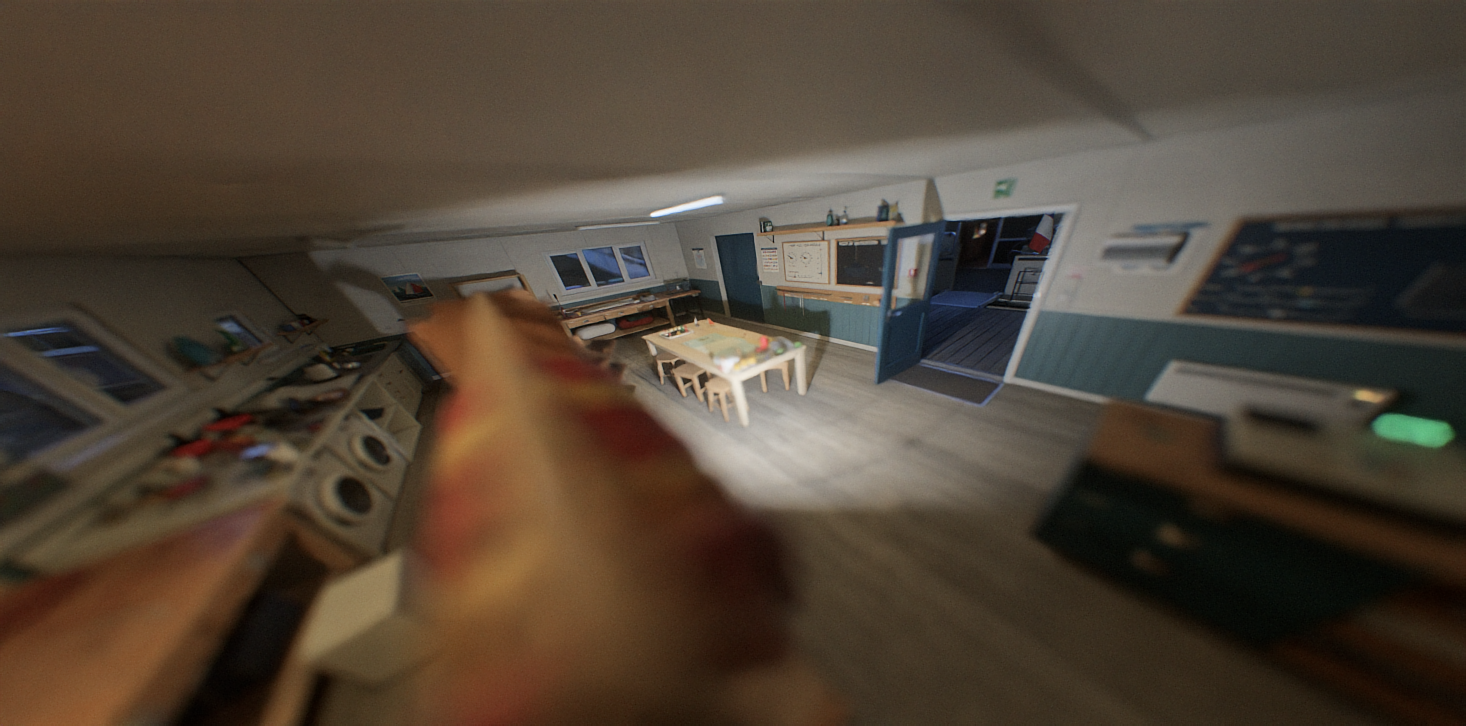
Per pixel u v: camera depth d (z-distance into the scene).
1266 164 1.690
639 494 0.609
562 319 4.999
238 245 2.354
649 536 0.436
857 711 1.151
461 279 4.613
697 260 6.332
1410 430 0.947
